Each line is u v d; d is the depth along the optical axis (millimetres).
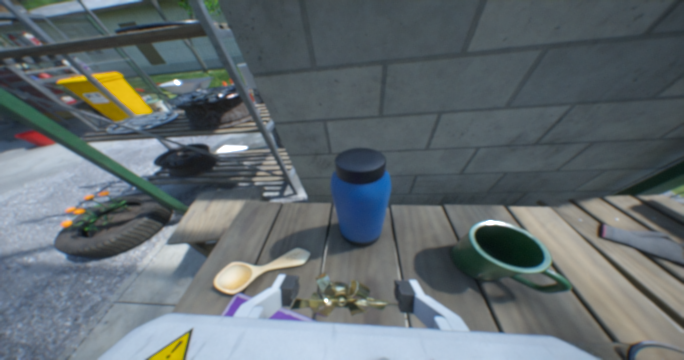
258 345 79
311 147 808
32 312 928
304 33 481
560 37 463
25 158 2529
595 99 584
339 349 77
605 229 578
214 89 1149
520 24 447
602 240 564
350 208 227
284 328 87
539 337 83
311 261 331
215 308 287
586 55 492
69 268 1106
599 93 568
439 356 75
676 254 502
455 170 884
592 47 477
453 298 267
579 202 679
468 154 797
